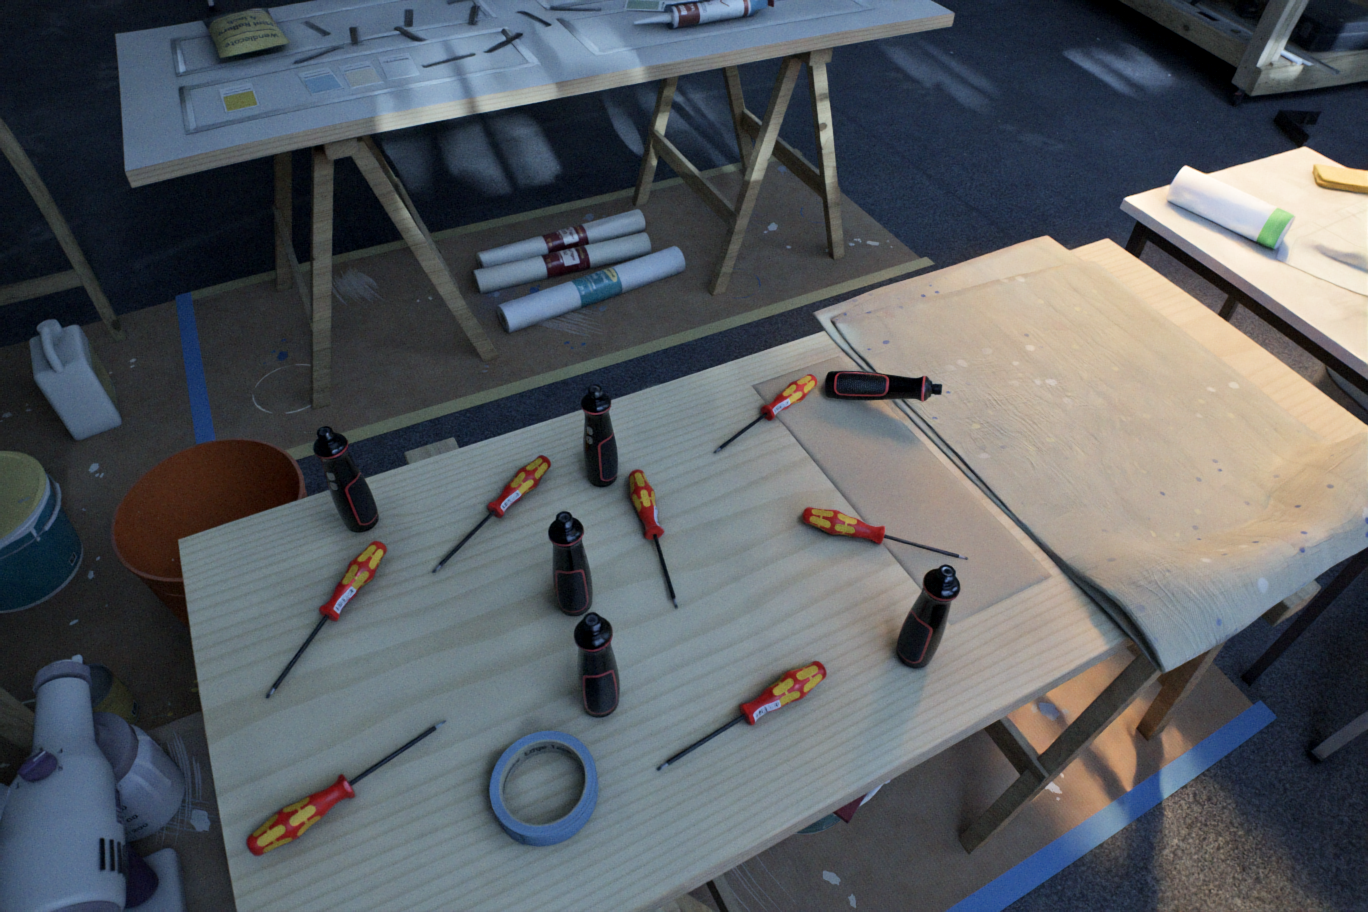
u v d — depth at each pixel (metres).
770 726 0.840
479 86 1.805
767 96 3.560
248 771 0.790
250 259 2.638
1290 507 1.029
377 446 2.109
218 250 2.668
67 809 0.744
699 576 0.960
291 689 0.850
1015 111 3.545
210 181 2.960
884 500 1.048
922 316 1.299
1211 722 1.669
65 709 0.828
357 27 2.021
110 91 3.463
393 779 0.792
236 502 1.807
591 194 2.975
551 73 1.861
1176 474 1.088
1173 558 0.948
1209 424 1.155
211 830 0.943
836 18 2.146
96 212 2.814
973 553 0.997
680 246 2.771
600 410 0.950
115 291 2.512
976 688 0.877
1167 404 1.181
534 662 0.879
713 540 0.996
